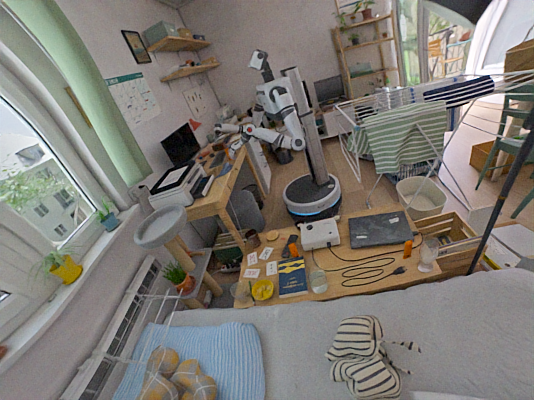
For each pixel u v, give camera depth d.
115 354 0.920
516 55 1.155
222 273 1.851
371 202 1.892
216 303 1.567
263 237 1.393
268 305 0.988
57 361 0.728
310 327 0.809
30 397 0.662
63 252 0.815
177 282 1.126
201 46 2.753
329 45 2.727
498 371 0.499
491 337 0.548
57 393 0.713
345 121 2.954
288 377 0.681
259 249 1.318
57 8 0.806
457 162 1.833
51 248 0.873
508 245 1.062
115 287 1.089
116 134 1.084
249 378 0.685
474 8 0.388
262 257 1.255
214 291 1.571
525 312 0.561
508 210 1.244
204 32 2.751
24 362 0.660
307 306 0.900
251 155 2.368
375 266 0.938
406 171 1.807
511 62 1.184
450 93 1.099
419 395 0.482
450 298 0.653
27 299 0.745
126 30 1.519
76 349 0.793
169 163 1.872
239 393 0.634
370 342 0.607
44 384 0.690
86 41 1.169
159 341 0.904
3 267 0.708
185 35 2.104
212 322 0.987
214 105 3.182
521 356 0.511
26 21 0.782
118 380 0.843
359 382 0.518
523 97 0.994
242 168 2.471
